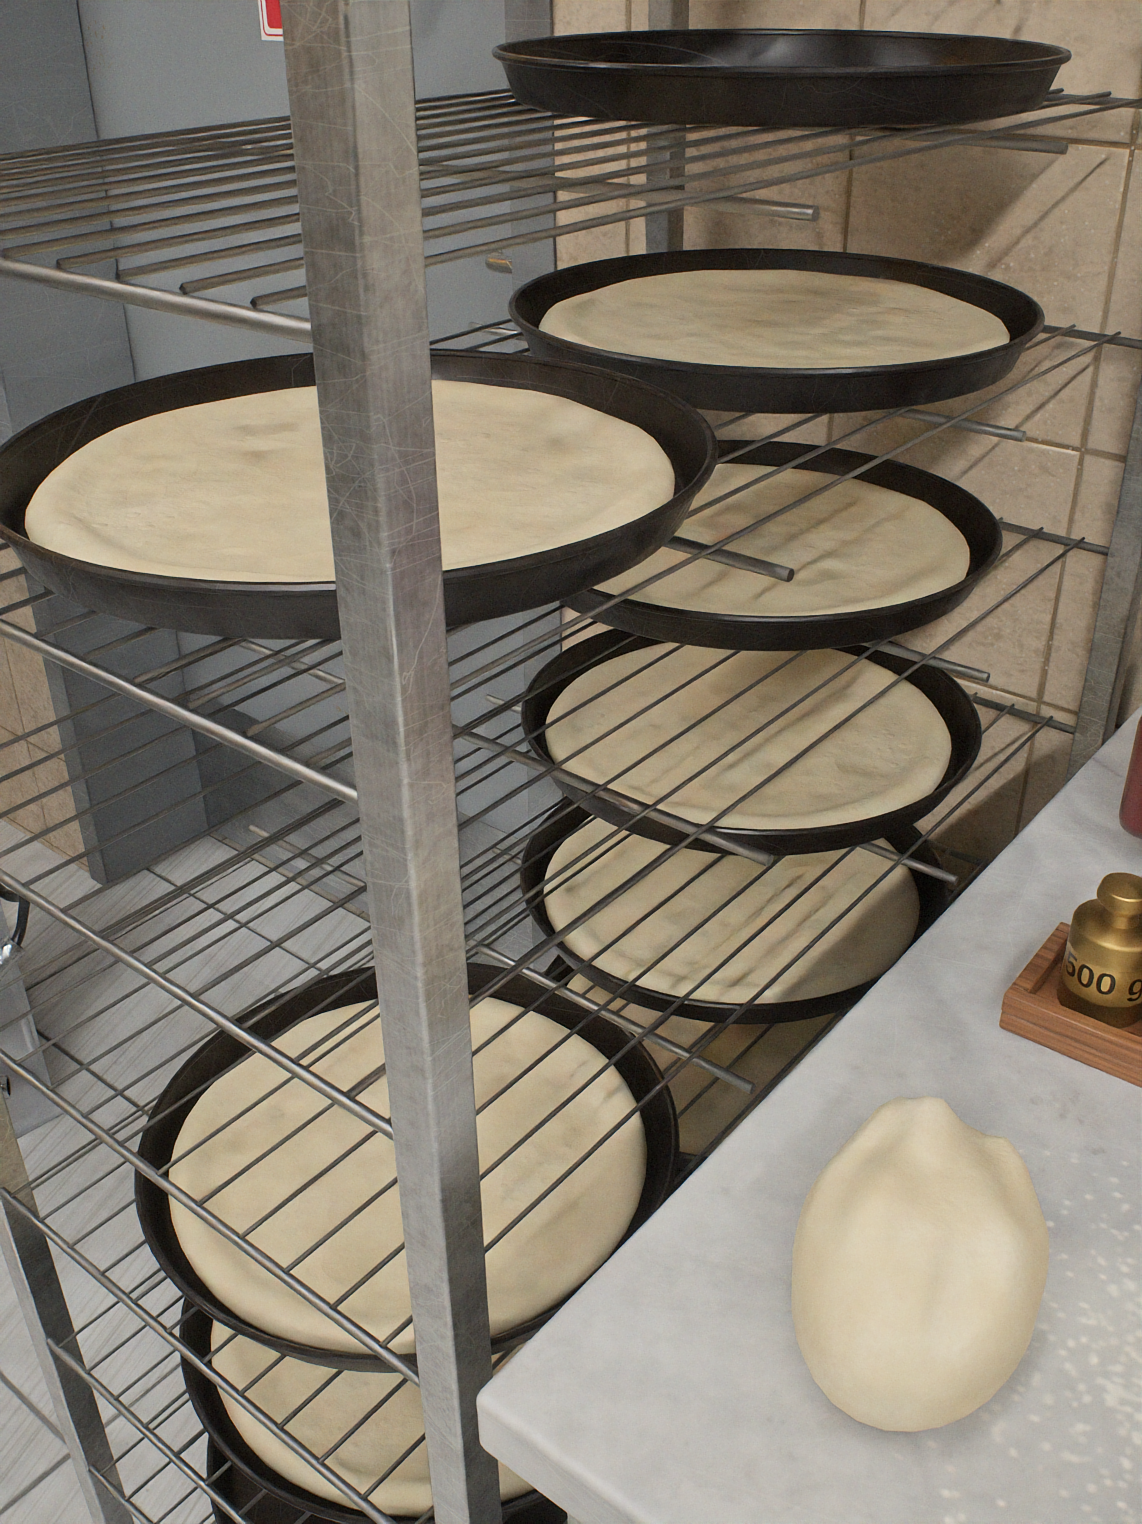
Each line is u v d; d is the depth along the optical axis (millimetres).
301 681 2046
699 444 636
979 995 643
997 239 953
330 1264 772
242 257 1758
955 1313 429
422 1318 538
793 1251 470
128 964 582
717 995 958
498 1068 906
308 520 582
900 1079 597
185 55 1677
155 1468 1399
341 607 391
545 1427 459
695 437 645
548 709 1043
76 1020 1988
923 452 1053
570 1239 784
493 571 499
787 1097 589
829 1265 438
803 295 930
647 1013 1162
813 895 1064
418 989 445
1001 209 943
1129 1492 436
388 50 318
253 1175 828
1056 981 636
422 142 1500
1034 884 717
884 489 999
